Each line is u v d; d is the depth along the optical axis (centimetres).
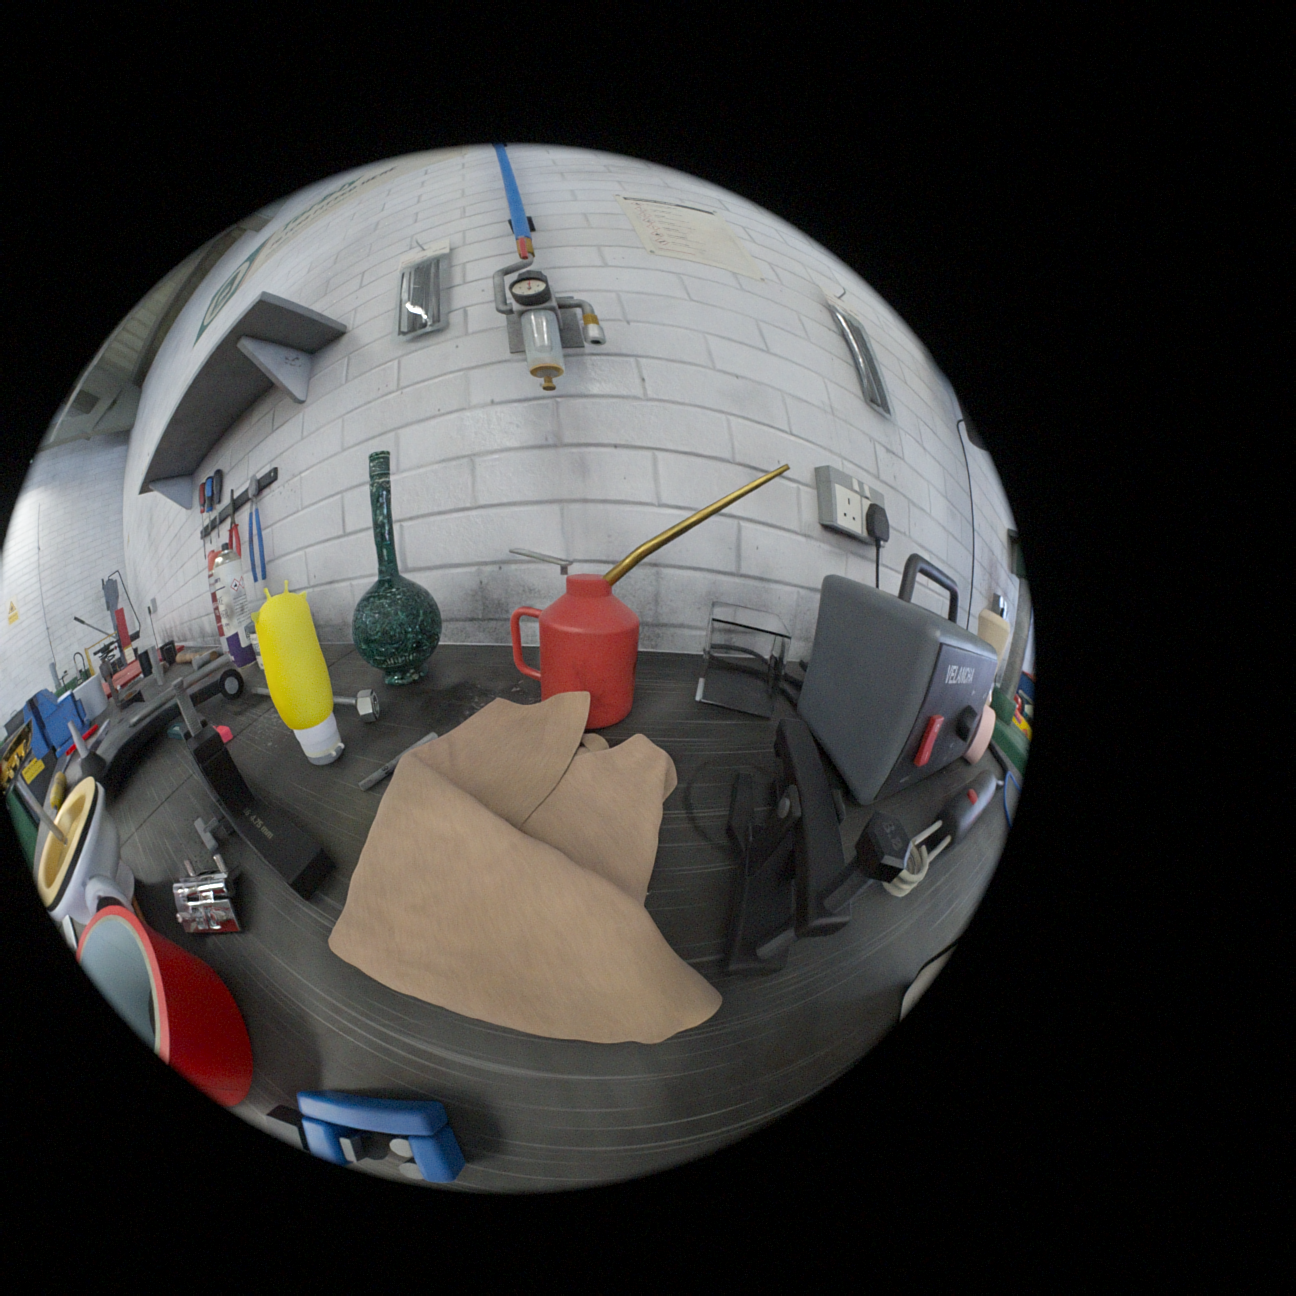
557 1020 5.1
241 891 9.0
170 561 65.9
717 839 12.6
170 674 45.9
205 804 14.1
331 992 5.8
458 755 20.8
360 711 24.8
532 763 19.4
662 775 15.6
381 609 27.2
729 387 20.2
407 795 14.8
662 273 11.2
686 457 27.6
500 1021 5.3
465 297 20.7
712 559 32.2
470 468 35.1
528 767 19.2
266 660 16.1
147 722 18.0
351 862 13.1
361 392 31.5
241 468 41.4
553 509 35.2
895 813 6.6
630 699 23.9
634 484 31.3
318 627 52.1
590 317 17.4
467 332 24.7
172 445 24.5
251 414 34.6
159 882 6.0
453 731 22.6
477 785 18.3
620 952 6.9
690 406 23.9
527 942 8.1
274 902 9.3
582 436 30.2
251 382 25.1
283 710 17.4
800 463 21.2
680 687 27.8
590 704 22.5
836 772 12.9
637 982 5.7
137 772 14.0
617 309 18.3
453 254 14.2
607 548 35.6
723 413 22.7
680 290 12.6
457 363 27.8
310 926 8.8
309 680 18.3
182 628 78.5
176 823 11.2
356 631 28.3
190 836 10.8
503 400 29.8
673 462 28.5
